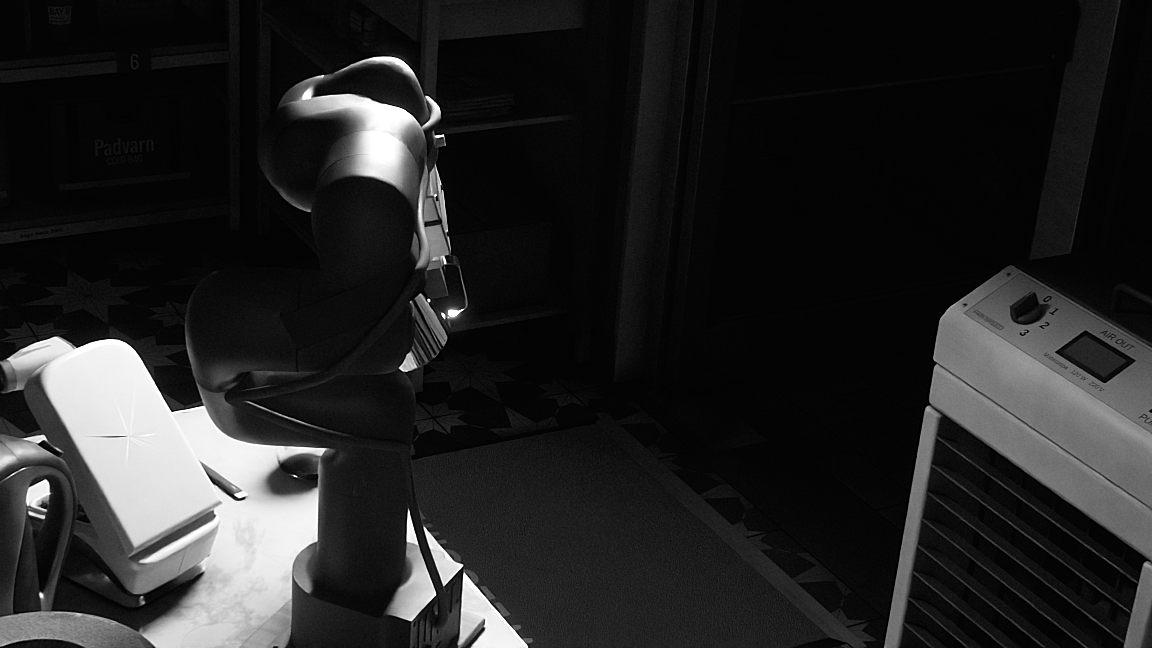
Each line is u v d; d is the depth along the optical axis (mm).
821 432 3843
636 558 3370
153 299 4156
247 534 1977
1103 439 2203
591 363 4020
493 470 3604
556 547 3382
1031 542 2654
